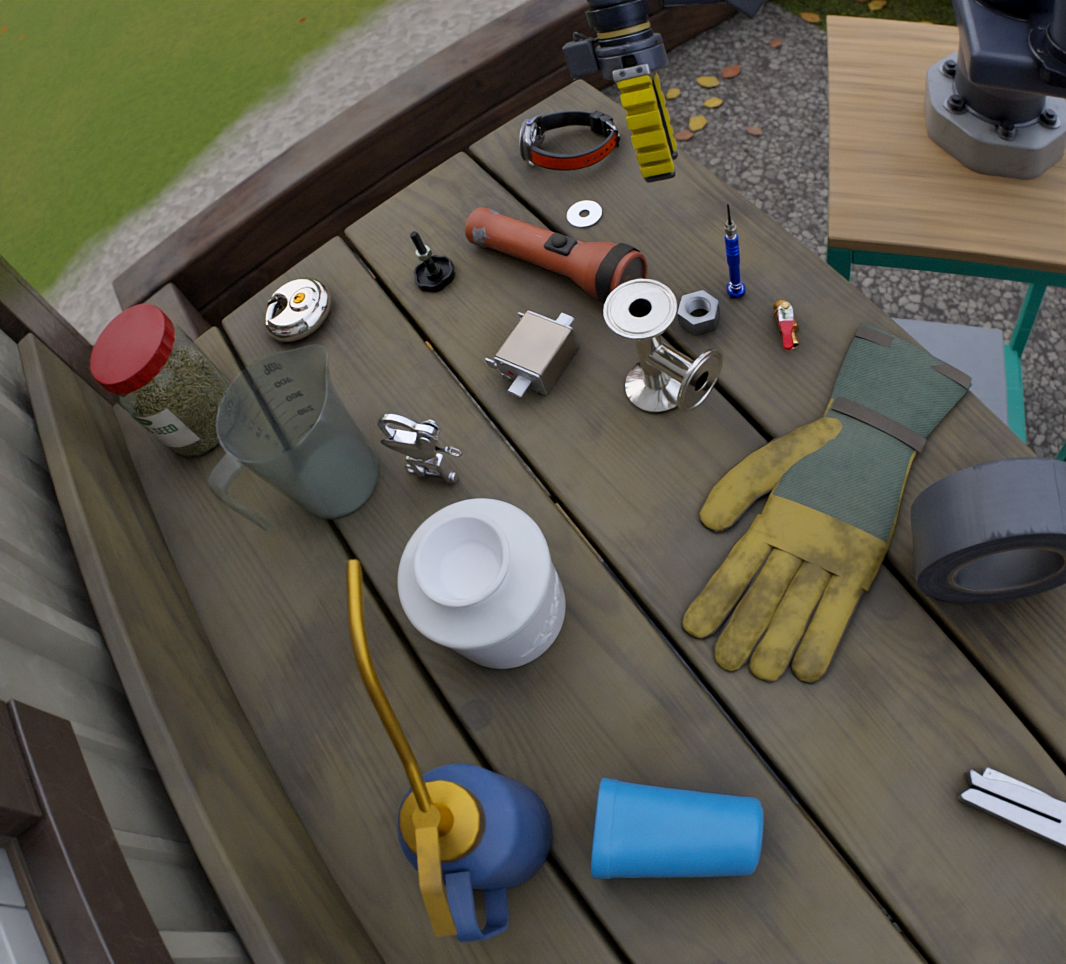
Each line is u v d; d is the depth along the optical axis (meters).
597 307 0.734
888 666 0.547
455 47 1.905
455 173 0.852
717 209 0.753
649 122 0.580
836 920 0.481
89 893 0.332
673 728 0.567
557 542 0.649
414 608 0.559
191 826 0.466
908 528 0.586
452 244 0.807
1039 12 0.606
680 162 0.789
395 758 0.603
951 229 0.751
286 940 0.441
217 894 0.444
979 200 0.758
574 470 0.671
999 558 0.534
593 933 0.516
